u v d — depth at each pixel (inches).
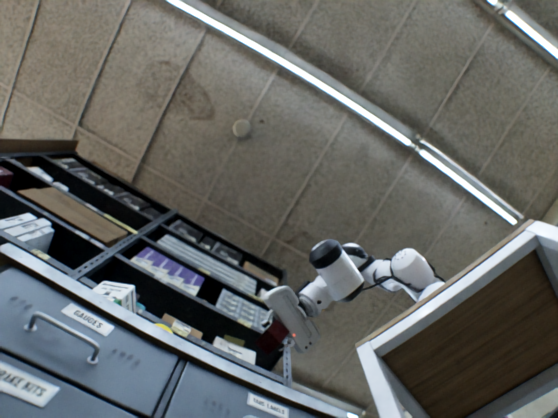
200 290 62.43
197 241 73.41
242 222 91.25
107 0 74.39
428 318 21.19
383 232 92.54
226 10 75.88
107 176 78.18
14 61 77.97
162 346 22.64
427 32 77.41
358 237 92.81
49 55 77.72
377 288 97.58
